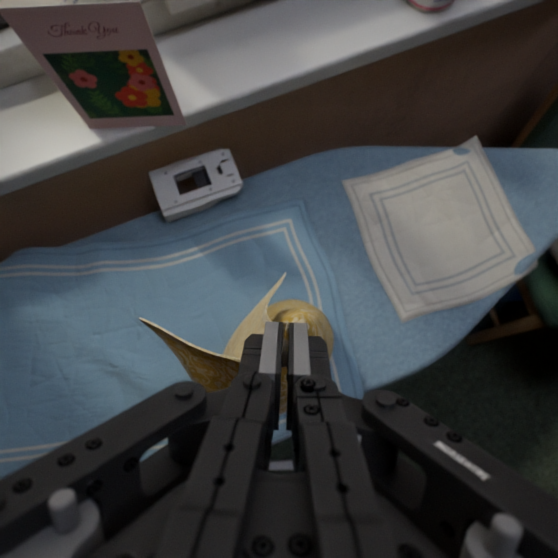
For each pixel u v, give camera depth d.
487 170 0.648
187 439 0.112
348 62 0.526
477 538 0.083
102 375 0.599
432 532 0.098
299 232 0.636
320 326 0.266
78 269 0.636
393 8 0.531
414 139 0.886
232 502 0.076
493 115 0.919
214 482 0.082
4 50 0.480
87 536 0.083
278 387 0.127
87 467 0.090
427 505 0.097
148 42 0.380
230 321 0.611
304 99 0.615
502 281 0.608
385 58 0.594
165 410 0.107
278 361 0.131
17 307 0.622
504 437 1.358
